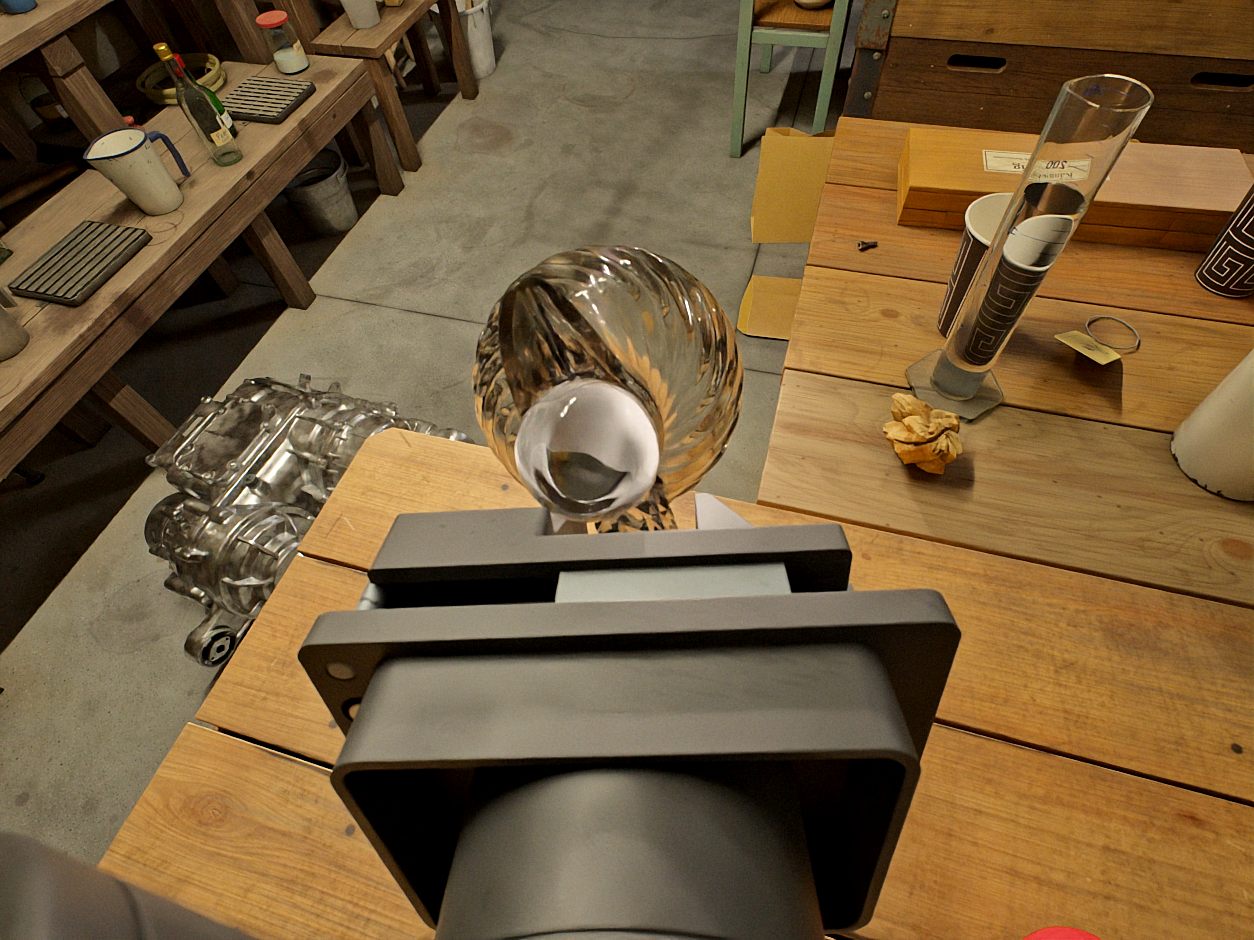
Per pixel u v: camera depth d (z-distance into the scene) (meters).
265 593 1.181
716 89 2.435
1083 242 0.665
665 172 2.154
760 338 1.710
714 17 2.771
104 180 1.573
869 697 0.090
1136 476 0.510
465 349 1.746
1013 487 0.510
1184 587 0.458
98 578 1.416
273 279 1.787
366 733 0.092
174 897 0.333
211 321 1.863
